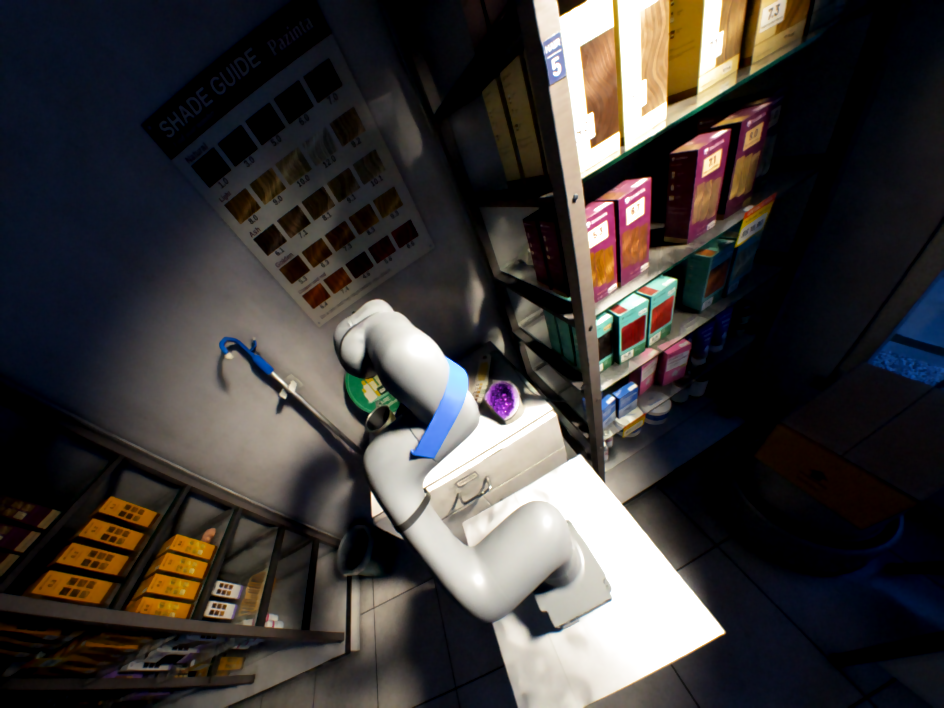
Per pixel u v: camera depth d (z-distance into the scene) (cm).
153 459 84.2
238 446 92.9
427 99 53.3
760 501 73.0
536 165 40.1
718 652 69.1
